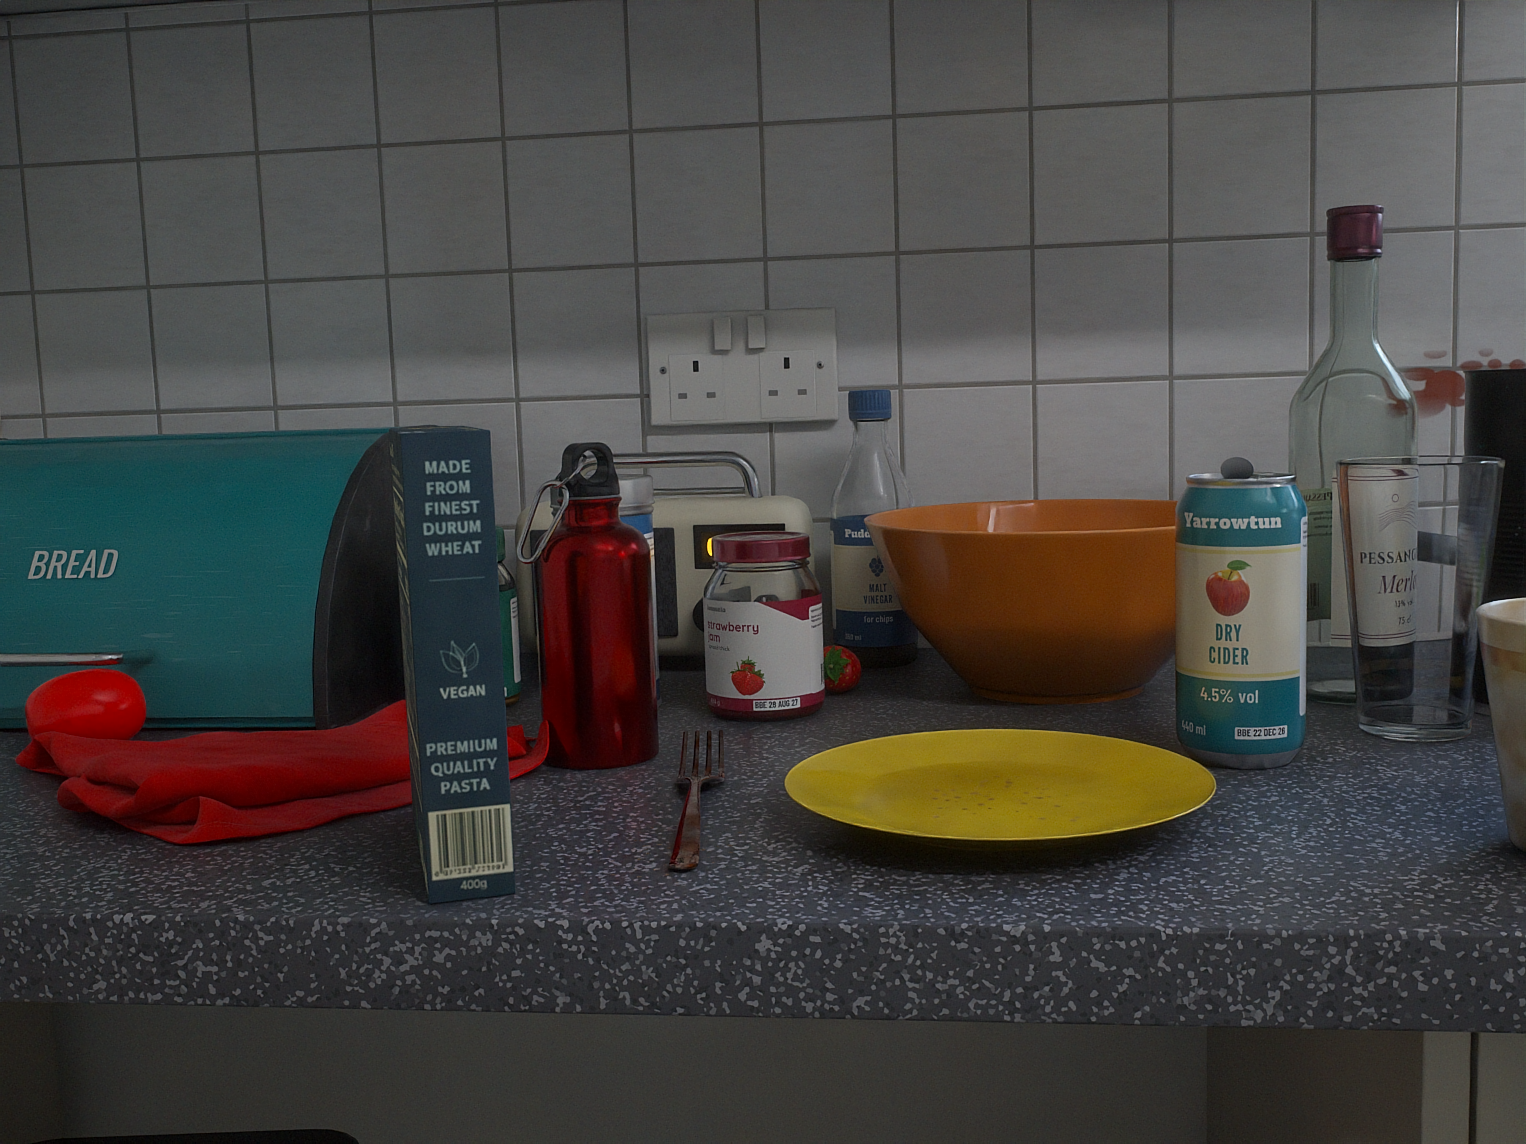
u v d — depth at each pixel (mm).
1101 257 1127
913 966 576
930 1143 1236
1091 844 668
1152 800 699
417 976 603
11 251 1236
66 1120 1335
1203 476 815
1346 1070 719
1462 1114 595
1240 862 636
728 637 932
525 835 711
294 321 1212
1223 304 1120
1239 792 743
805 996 583
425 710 608
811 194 1148
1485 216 1089
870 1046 1232
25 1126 1242
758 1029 1243
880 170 1140
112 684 911
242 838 721
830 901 605
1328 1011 558
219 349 1223
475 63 1169
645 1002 592
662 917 593
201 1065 1312
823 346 1151
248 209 1206
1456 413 1108
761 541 925
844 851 670
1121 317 1130
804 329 1152
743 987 586
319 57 1184
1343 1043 724
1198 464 1136
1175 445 1136
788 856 665
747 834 700
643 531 971
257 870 671
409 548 600
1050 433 1147
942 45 1123
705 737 900
